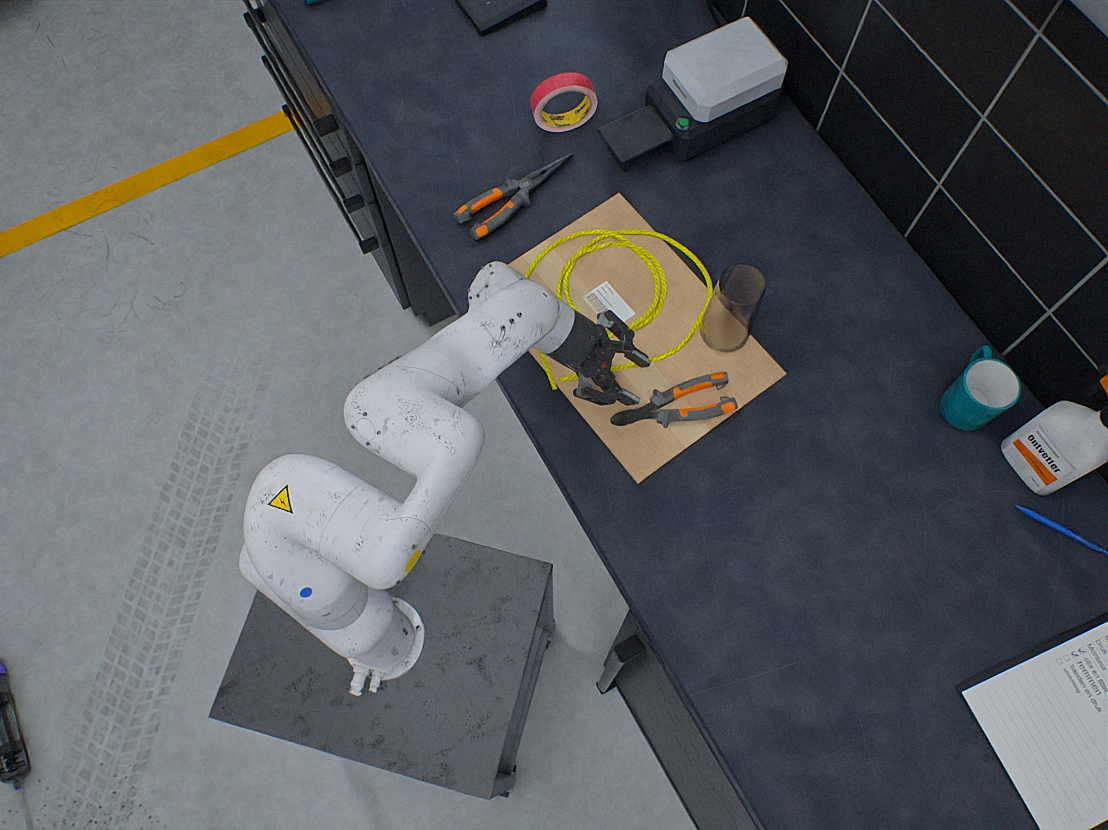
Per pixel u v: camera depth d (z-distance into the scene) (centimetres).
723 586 127.5
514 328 101.8
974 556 128.7
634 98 158.9
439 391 93.0
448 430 86.9
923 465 133.8
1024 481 132.0
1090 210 112.6
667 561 128.8
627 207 150.1
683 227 149.1
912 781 118.0
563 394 138.4
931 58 124.5
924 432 135.6
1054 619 125.4
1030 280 127.6
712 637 124.9
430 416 87.4
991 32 113.3
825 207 150.3
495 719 134.7
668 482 133.1
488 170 153.6
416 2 167.4
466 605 140.9
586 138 155.8
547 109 158.2
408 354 96.2
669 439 135.1
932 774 118.3
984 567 128.1
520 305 103.7
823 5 139.5
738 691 122.3
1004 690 121.6
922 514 131.0
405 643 131.8
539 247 147.5
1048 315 127.6
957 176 130.8
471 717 134.9
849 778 118.2
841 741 119.9
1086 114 106.6
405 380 90.2
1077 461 120.1
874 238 148.0
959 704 121.4
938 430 135.7
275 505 85.7
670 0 167.0
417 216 150.3
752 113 150.9
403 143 155.8
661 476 133.5
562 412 137.3
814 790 117.7
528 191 150.4
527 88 159.9
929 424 136.1
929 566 128.3
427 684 136.7
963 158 128.1
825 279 145.3
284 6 167.3
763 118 154.3
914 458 134.2
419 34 164.6
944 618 125.6
